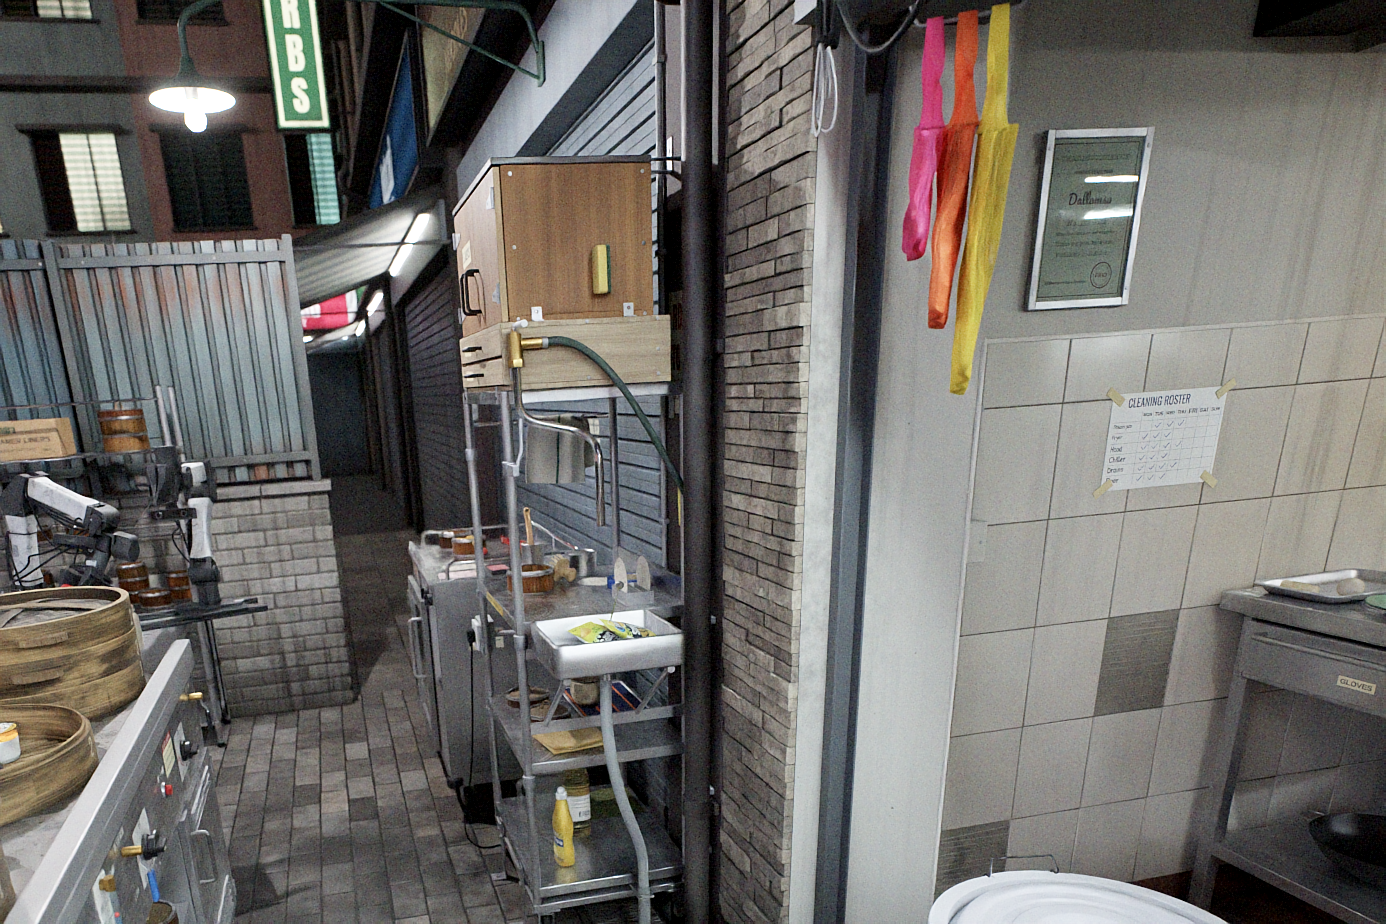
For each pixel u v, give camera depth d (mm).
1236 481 2177
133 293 4025
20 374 4030
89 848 1370
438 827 3310
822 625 1863
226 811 3544
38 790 1525
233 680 4525
